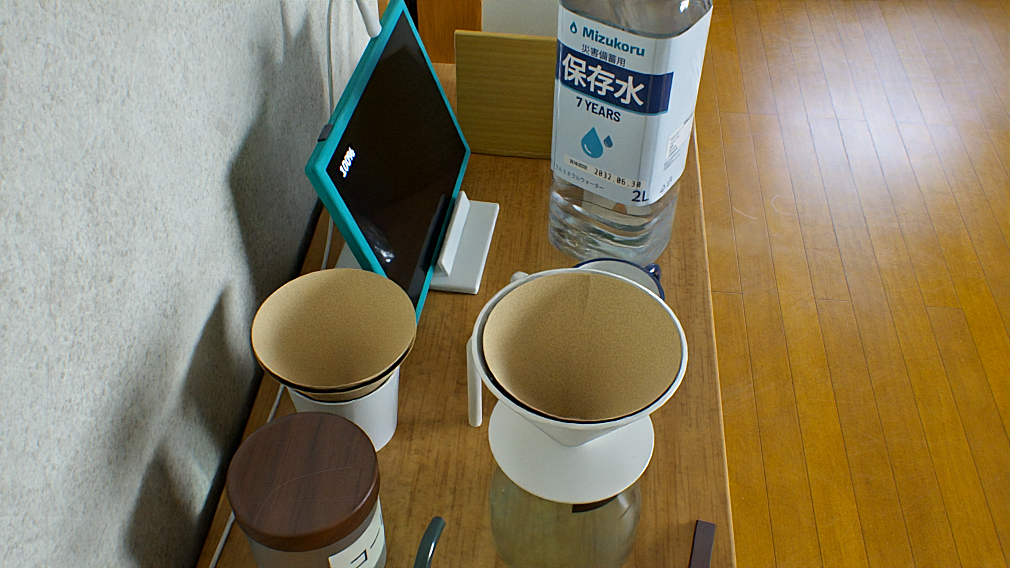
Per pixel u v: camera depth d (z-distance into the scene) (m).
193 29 0.595
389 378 0.655
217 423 0.686
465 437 0.715
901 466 1.677
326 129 0.690
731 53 2.660
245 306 0.729
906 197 2.218
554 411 0.578
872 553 1.553
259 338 0.641
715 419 0.732
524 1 0.895
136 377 0.547
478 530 0.658
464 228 0.872
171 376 0.597
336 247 0.862
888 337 1.898
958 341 1.895
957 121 2.446
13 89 0.408
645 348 0.552
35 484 0.447
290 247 0.839
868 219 2.158
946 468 1.676
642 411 0.492
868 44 2.712
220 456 0.696
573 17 0.694
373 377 0.619
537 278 0.564
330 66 0.794
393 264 0.751
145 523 0.573
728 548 0.653
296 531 0.536
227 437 0.709
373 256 0.721
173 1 0.563
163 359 0.583
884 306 1.960
